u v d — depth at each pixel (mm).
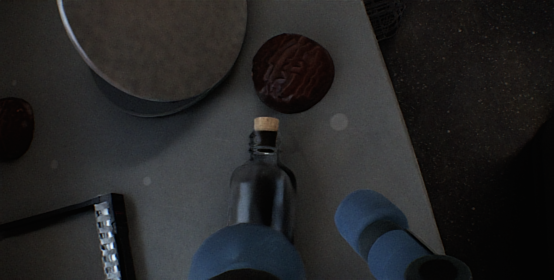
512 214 947
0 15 411
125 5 264
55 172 360
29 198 364
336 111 306
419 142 1028
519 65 994
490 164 978
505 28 1015
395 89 1063
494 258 942
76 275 339
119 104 341
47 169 363
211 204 319
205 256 96
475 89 1013
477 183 979
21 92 385
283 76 298
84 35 248
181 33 289
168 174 331
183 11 290
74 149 358
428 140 1023
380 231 178
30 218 343
